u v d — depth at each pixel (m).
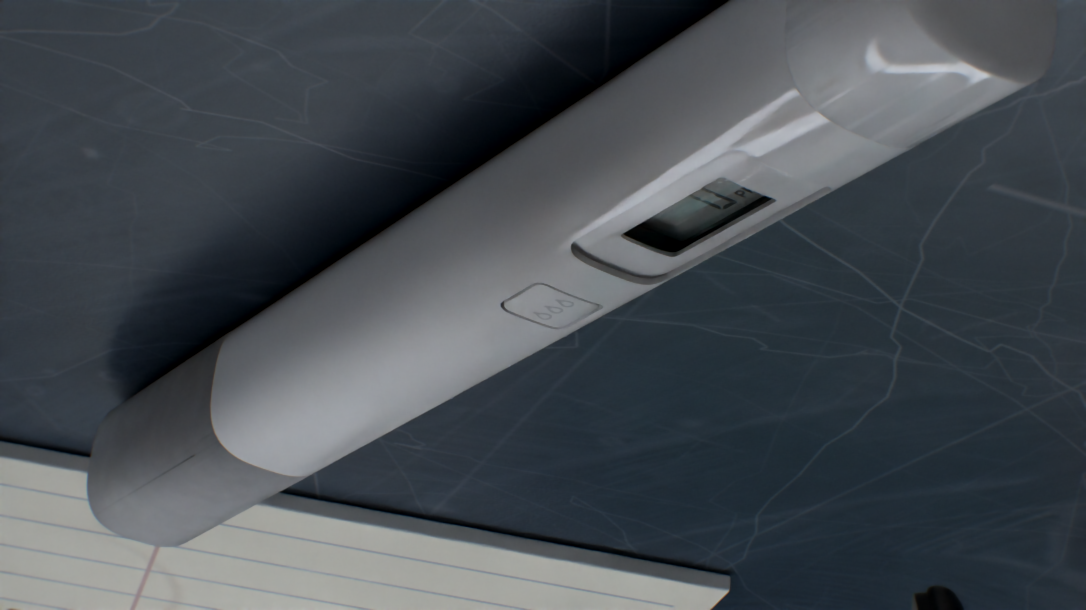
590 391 0.314
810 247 0.277
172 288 0.300
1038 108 0.248
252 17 0.247
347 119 0.262
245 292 0.299
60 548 0.372
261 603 0.385
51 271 0.299
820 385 0.307
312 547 0.363
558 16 0.242
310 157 0.270
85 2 0.247
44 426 0.340
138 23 0.250
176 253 0.292
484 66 0.251
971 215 0.268
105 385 0.326
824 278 0.283
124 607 0.392
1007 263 0.276
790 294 0.287
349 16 0.245
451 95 0.256
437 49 0.249
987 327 0.290
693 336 0.298
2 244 0.294
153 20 0.249
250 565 0.371
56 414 0.336
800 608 0.373
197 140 0.269
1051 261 0.275
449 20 0.244
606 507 0.346
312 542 0.361
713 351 0.301
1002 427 0.312
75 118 0.267
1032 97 0.247
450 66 0.251
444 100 0.257
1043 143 0.254
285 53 0.252
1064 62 0.241
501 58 0.249
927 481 0.329
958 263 0.277
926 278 0.281
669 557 0.360
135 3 0.247
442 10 0.243
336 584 0.375
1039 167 0.258
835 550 0.352
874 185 0.264
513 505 0.349
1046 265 0.276
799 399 0.311
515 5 0.241
